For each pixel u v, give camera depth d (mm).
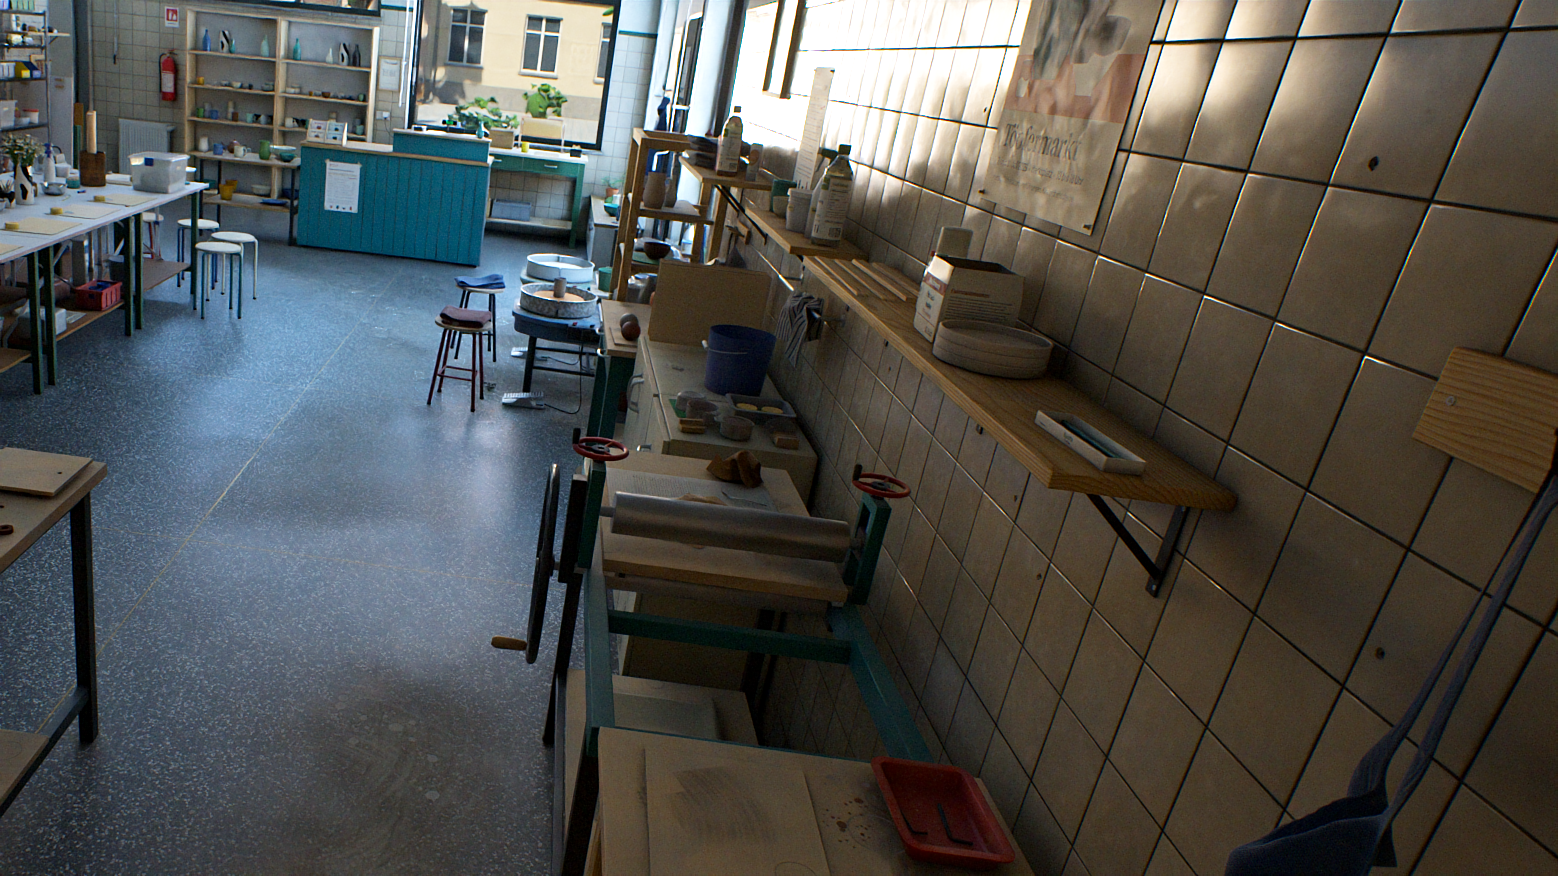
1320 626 1120
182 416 5505
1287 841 982
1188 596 1343
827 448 3040
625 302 5256
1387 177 1105
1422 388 1030
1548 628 882
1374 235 1112
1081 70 1789
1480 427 940
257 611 3770
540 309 6271
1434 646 982
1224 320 1338
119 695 3228
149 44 11675
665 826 1542
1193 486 1286
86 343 6518
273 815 2810
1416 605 1006
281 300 8008
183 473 4828
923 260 2445
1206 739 1275
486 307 8466
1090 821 1496
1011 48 2092
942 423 2217
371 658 3564
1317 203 1201
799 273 3630
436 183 9648
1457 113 1031
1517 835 886
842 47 3411
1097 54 1741
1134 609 1455
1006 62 2108
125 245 6540
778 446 3118
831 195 2855
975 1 2311
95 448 4995
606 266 9975
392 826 2817
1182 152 1472
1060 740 1603
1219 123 1397
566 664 3119
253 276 8667
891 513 2455
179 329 7006
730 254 4696
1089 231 1698
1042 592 1713
